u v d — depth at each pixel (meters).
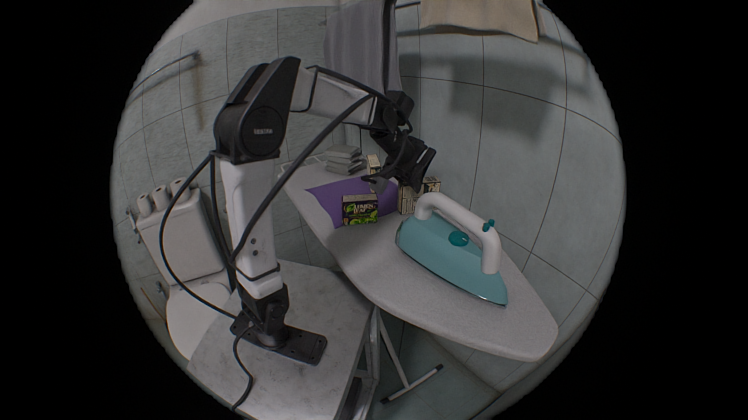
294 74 0.255
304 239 1.469
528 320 0.334
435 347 1.080
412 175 0.563
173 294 0.800
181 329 0.634
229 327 0.400
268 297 0.324
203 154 0.967
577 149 0.387
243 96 0.269
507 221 0.630
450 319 0.376
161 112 0.751
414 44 0.723
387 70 0.632
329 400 0.283
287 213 1.341
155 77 0.641
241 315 0.425
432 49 0.670
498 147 0.597
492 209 0.670
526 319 0.338
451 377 0.893
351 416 0.635
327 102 0.337
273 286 0.329
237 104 0.268
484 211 0.699
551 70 0.377
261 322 0.348
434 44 0.655
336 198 0.755
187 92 0.803
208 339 0.356
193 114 0.866
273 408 0.246
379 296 0.437
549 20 0.291
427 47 0.683
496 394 0.701
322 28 1.026
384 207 0.703
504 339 0.314
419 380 0.891
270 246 0.322
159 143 0.800
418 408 0.751
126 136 0.627
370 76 0.634
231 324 0.408
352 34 0.625
